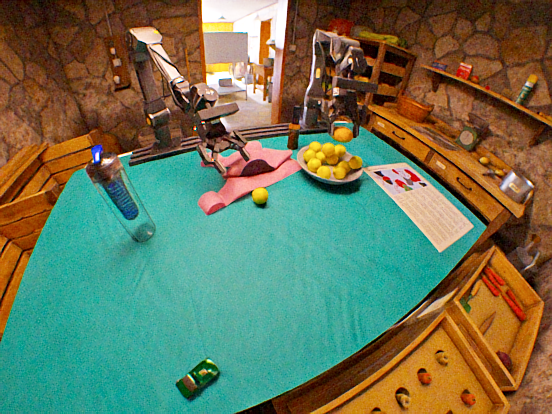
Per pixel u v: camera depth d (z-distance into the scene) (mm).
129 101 1630
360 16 1668
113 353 232
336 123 1049
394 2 1244
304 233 476
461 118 1213
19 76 601
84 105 1381
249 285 371
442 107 1336
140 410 183
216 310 327
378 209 563
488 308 591
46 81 858
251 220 489
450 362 424
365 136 965
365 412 350
